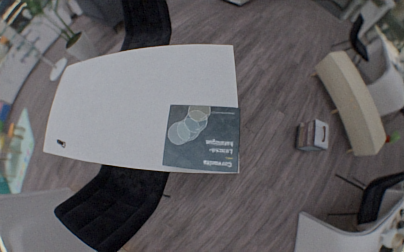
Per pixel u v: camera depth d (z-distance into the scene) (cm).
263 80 139.1
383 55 90.9
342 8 196.9
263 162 120.2
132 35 99.2
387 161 112.5
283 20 167.1
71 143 49.8
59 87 58.0
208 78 55.7
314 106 132.7
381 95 94.4
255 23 162.0
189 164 43.6
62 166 117.9
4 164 111.0
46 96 142.0
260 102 133.3
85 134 50.7
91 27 173.7
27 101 143.0
